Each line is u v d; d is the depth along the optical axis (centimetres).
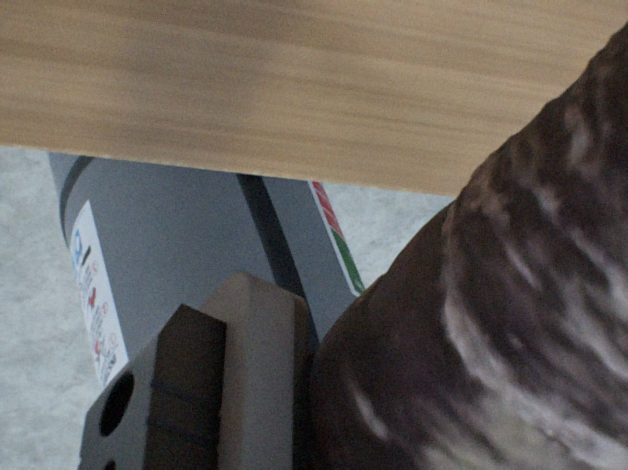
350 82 22.8
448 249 10.9
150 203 90.7
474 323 10.4
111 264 90.5
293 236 89.2
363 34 22.1
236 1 20.8
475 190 11.0
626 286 9.4
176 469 11.2
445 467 10.8
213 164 23.4
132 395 11.9
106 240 91.8
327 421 11.7
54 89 21.1
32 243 151.0
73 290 159.2
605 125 9.8
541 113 10.8
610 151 9.6
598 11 23.2
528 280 9.9
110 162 94.7
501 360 10.2
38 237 150.6
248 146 23.3
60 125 21.7
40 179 143.8
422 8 22.0
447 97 23.8
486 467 10.5
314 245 89.7
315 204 94.0
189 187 90.6
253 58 21.8
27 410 174.8
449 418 10.5
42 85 21.0
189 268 86.4
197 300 84.7
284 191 92.3
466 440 10.5
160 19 20.6
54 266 155.0
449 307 10.6
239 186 90.9
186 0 20.5
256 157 23.6
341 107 23.2
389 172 24.9
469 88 23.8
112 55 20.9
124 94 21.6
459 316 10.5
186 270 86.4
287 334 12.5
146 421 11.4
